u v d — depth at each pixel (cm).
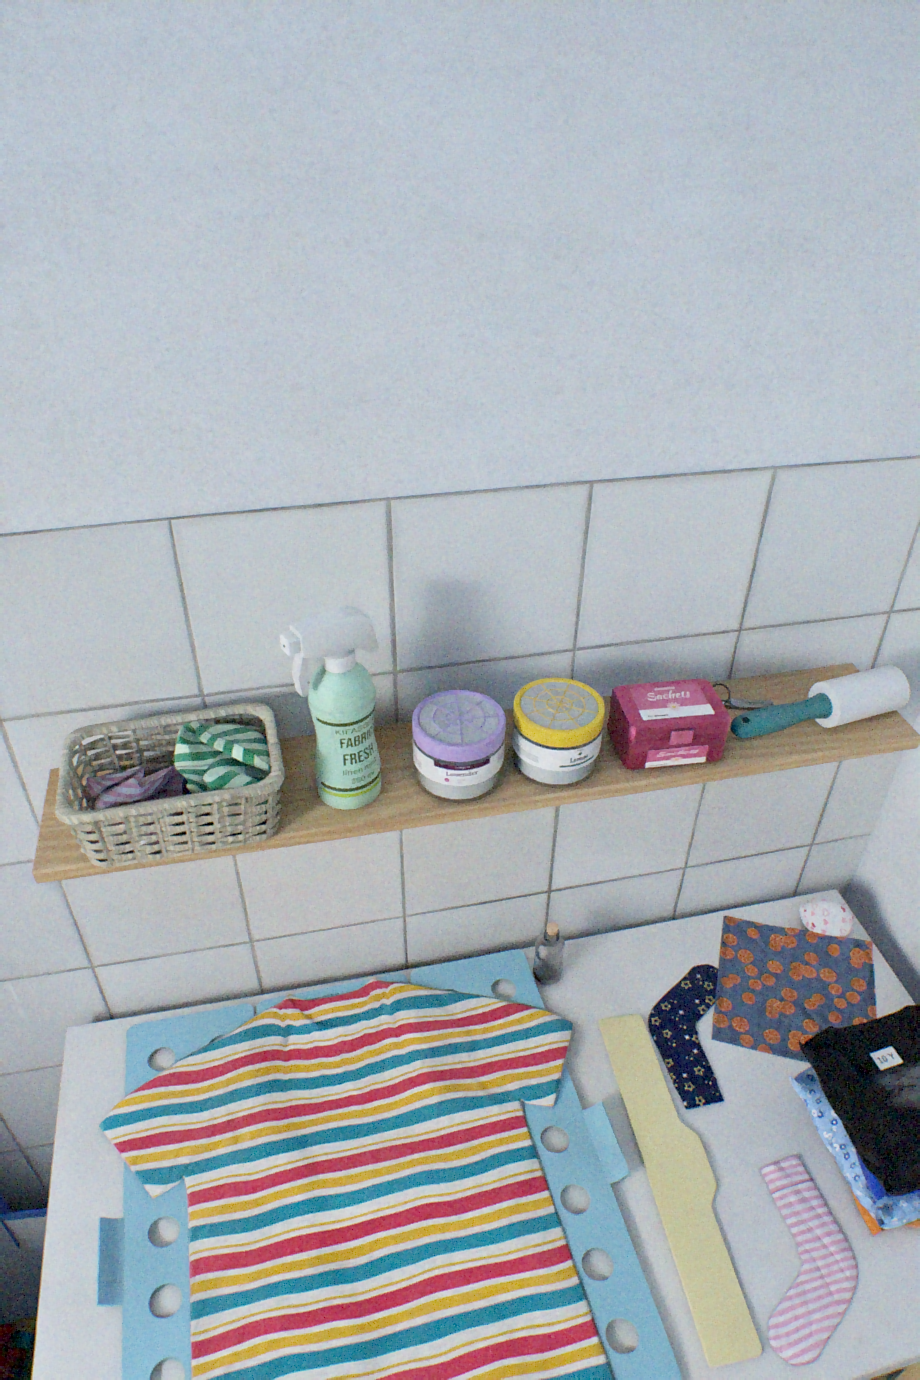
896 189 80.3
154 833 87.5
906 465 97.7
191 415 78.5
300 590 90.2
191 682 93.6
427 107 68.7
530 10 66.3
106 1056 113.8
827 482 96.7
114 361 74.4
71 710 92.3
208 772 84.5
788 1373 87.2
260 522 85.1
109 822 81.5
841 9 70.6
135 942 114.1
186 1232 96.6
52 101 63.0
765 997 122.2
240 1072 110.9
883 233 82.5
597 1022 119.1
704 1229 98.0
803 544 100.9
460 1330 89.2
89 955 113.6
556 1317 90.3
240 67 64.4
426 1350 87.7
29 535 80.7
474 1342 88.4
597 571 96.8
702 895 135.0
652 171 75.0
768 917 133.2
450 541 90.8
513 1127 106.5
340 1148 103.9
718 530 97.2
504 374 82.6
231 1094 108.9
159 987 120.1
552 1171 102.8
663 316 82.7
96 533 82.1
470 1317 90.2
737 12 69.2
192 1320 89.5
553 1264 94.4
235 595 88.9
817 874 138.7
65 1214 98.3
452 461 86.5
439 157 70.9
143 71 63.2
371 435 83.2
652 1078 112.3
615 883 128.6
